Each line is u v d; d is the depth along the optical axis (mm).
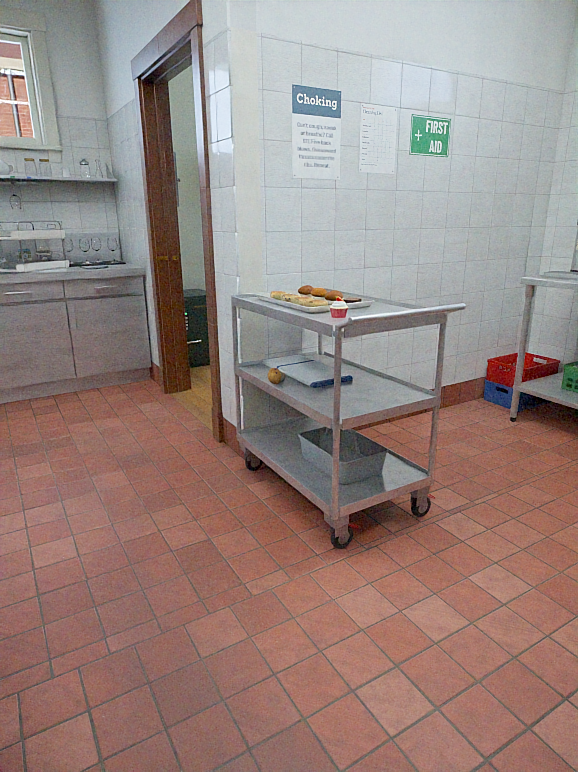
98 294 3700
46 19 3690
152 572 1872
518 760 1214
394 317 1676
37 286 3484
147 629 1611
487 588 1778
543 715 1325
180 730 1291
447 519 2189
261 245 2465
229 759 1222
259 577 1844
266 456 2290
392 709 1343
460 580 1821
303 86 2362
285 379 2275
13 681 1433
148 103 3217
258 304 2113
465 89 2857
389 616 1659
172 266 3550
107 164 4138
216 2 2175
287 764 1209
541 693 1385
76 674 1454
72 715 1333
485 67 2889
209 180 2529
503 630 1596
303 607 1698
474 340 3452
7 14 3549
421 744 1253
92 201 4152
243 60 2197
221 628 1613
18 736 1280
